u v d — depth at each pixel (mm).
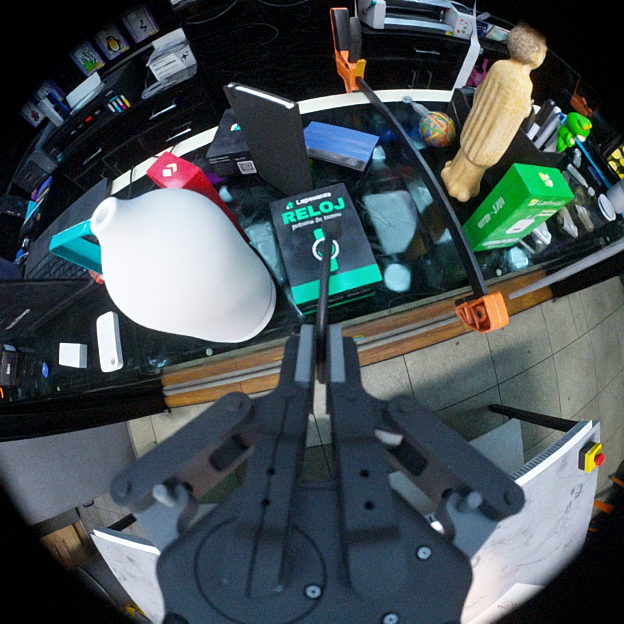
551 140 158
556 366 1076
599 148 215
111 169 819
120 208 85
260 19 486
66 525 874
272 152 211
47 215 619
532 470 410
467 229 242
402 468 78
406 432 71
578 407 993
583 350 1060
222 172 284
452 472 57
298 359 99
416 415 74
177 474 57
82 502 647
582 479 360
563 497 362
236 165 273
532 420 727
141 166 326
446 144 260
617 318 1042
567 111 537
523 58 74
